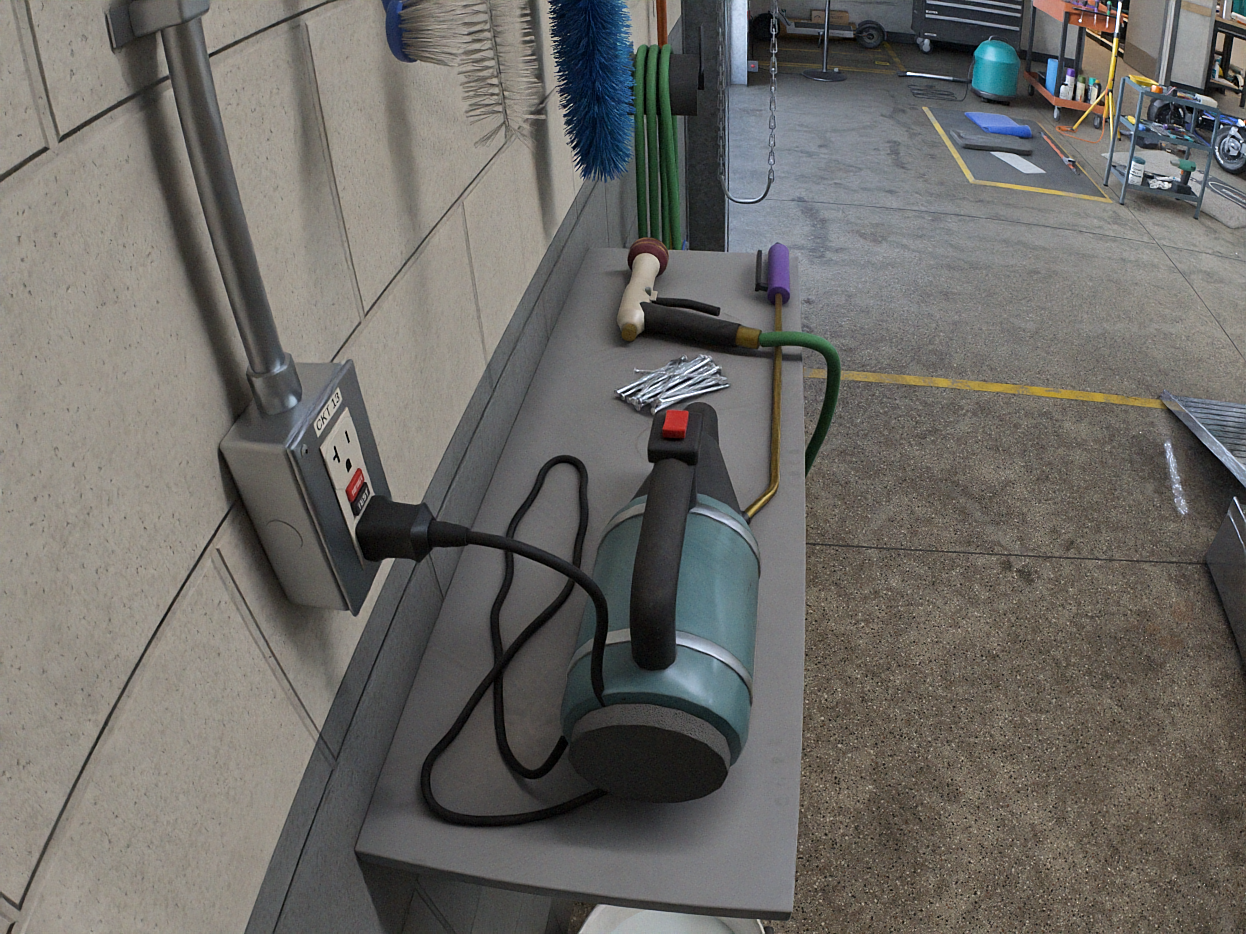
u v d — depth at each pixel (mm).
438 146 606
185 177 317
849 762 1575
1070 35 6167
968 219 3498
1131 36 6677
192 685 351
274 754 426
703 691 479
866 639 1806
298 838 446
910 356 2645
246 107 353
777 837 522
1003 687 1674
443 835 532
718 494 621
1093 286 3029
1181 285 3068
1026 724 1596
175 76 271
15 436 236
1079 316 2843
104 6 238
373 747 560
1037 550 1971
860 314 2853
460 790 559
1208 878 1245
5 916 210
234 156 352
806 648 1799
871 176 3887
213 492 368
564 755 580
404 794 556
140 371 306
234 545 388
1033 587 1880
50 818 245
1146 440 2279
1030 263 3170
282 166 397
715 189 2613
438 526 430
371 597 557
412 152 560
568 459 820
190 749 347
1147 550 1938
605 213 1295
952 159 4124
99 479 285
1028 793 1472
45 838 241
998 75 4898
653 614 453
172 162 306
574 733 493
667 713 472
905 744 1594
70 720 264
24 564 243
